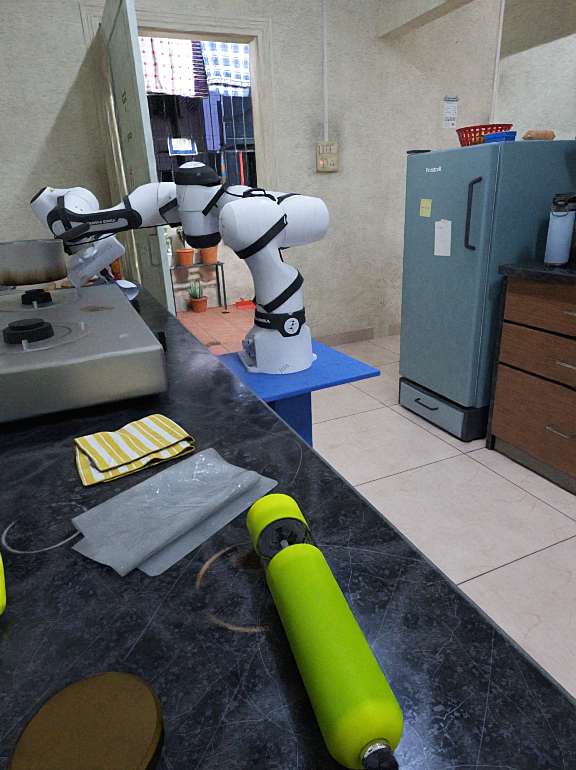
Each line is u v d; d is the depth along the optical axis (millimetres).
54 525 509
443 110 3681
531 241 2110
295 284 1095
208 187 1256
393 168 3661
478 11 3553
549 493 1934
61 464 628
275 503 439
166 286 2350
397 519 1824
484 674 332
